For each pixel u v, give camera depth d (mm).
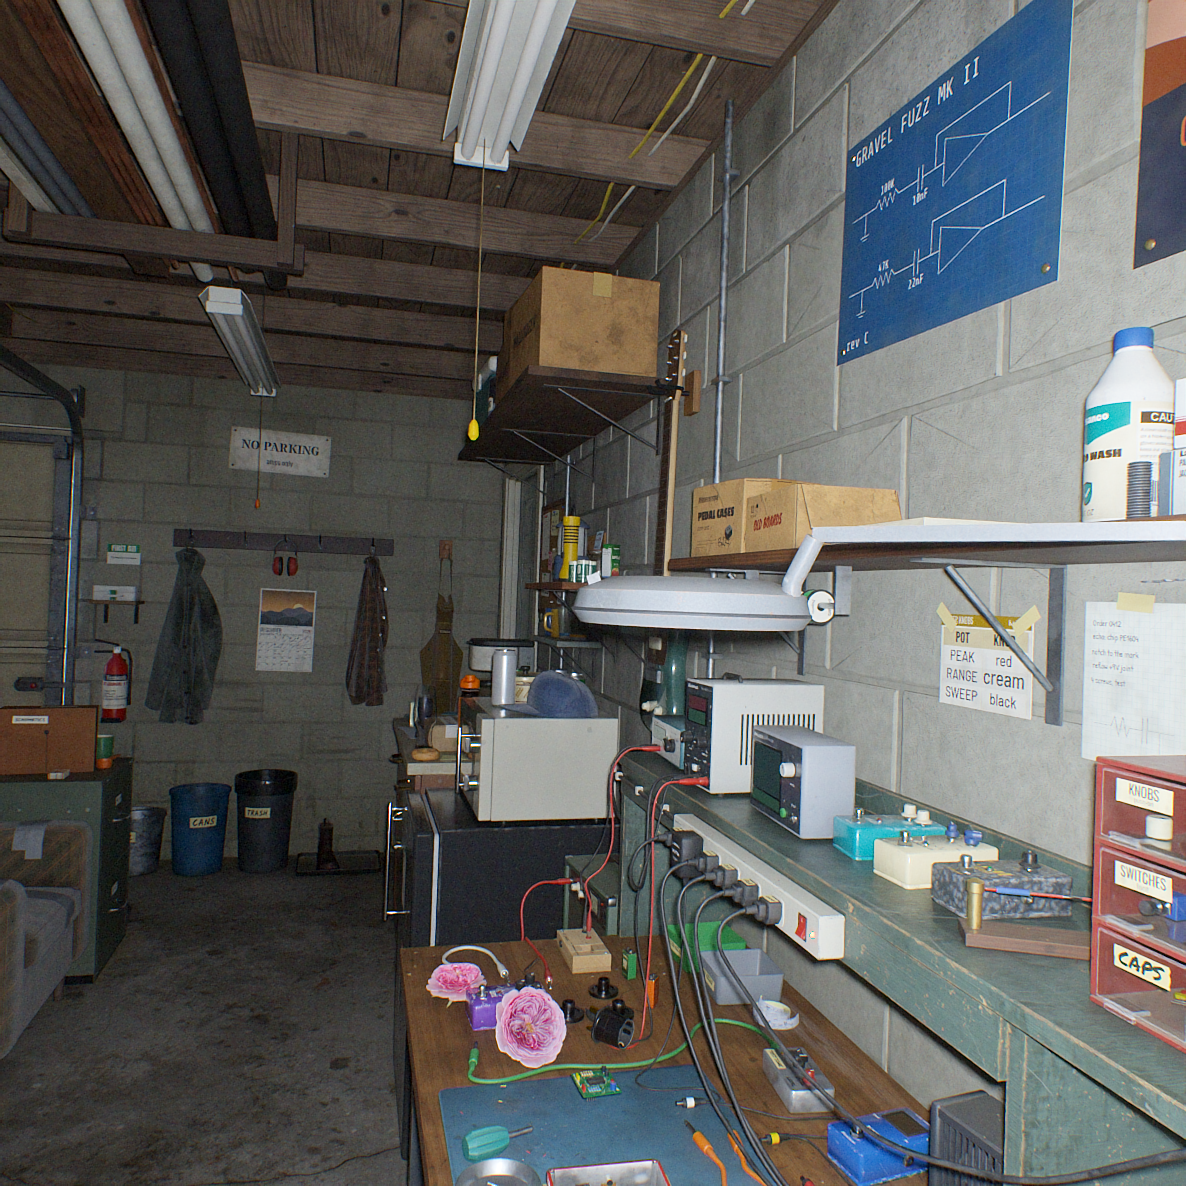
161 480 4640
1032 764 1067
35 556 4474
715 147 2141
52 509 4494
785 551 1230
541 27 1275
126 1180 2156
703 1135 1108
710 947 1624
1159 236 920
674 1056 1325
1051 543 760
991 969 777
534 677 2569
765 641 1769
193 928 3734
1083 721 990
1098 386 825
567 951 1641
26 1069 2624
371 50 2090
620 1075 1262
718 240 2087
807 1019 1458
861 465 1457
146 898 4065
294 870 4539
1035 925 890
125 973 3286
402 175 2717
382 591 4828
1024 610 1090
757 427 1843
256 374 3585
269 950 3538
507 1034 1290
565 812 2323
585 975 1595
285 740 4786
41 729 3292
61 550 4472
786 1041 1382
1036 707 1072
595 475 3089
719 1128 1144
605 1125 1142
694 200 2251
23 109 1648
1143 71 958
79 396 4458
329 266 3368
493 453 3569
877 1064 1323
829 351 1570
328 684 4846
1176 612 884
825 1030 1422
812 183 1654
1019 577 1100
